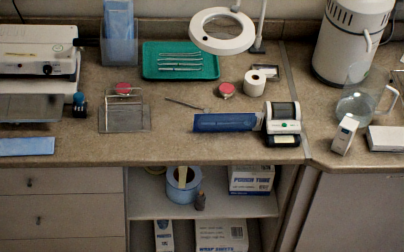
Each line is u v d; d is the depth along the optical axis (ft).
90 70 7.140
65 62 6.456
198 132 6.613
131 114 6.694
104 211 7.096
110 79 7.064
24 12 7.241
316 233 7.518
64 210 7.021
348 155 6.545
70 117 6.628
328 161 6.469
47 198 6.824
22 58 6.413
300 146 6.582
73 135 6.461
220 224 8.517
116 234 7.483
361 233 7.589
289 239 7.697
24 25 6.765
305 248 7.773
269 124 6.488
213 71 7.262
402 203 7.142
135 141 6.465
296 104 6.552
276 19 7.556
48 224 7.211
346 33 6.647
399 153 6.614
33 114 6.349
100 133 6.505
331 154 6.537
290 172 7.002
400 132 6.645
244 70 7.329
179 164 6.403
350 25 6.549
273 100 7.022
